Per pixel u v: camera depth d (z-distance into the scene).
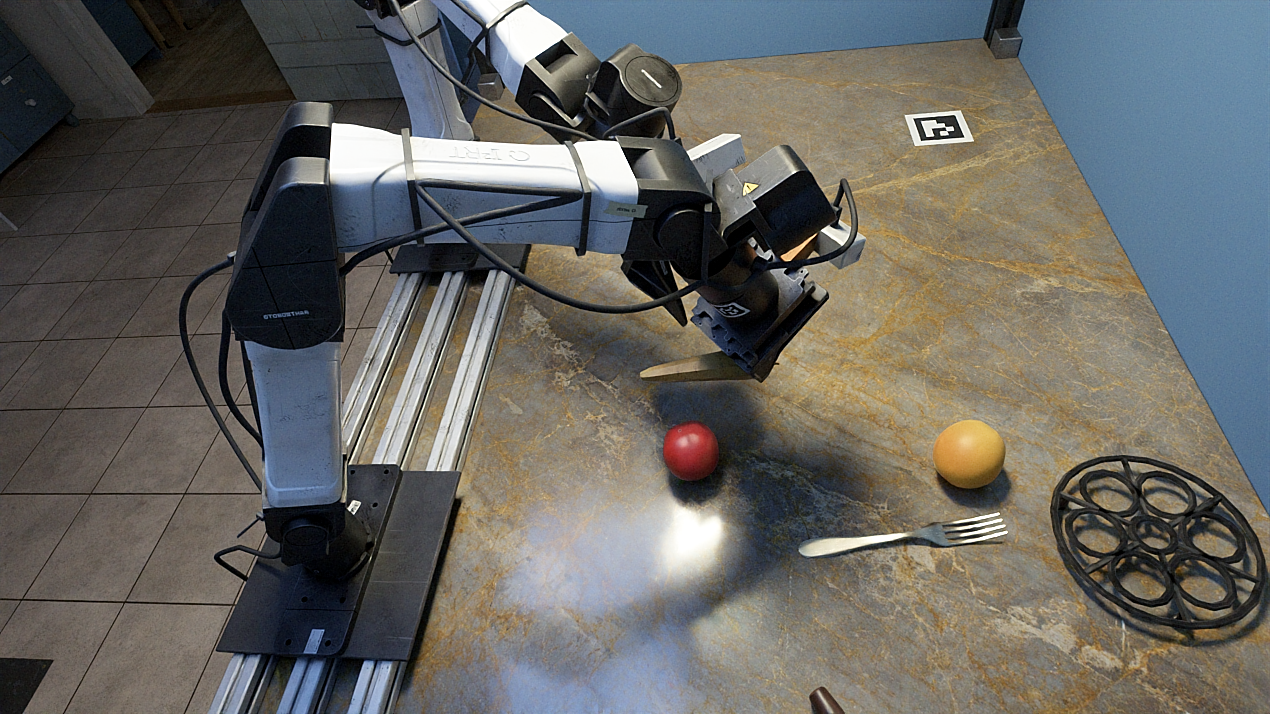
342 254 0.444
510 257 0.959
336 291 0.403
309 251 0.379
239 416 0.530
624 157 0.448
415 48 0.759
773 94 1.208
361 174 0.374
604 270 0.969
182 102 3.484
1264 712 0.537
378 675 0.616
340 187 0.370
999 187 0.972
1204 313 0.715
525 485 0.759
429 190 0.394
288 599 0.669
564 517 0.727
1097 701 0.556
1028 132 1.044
